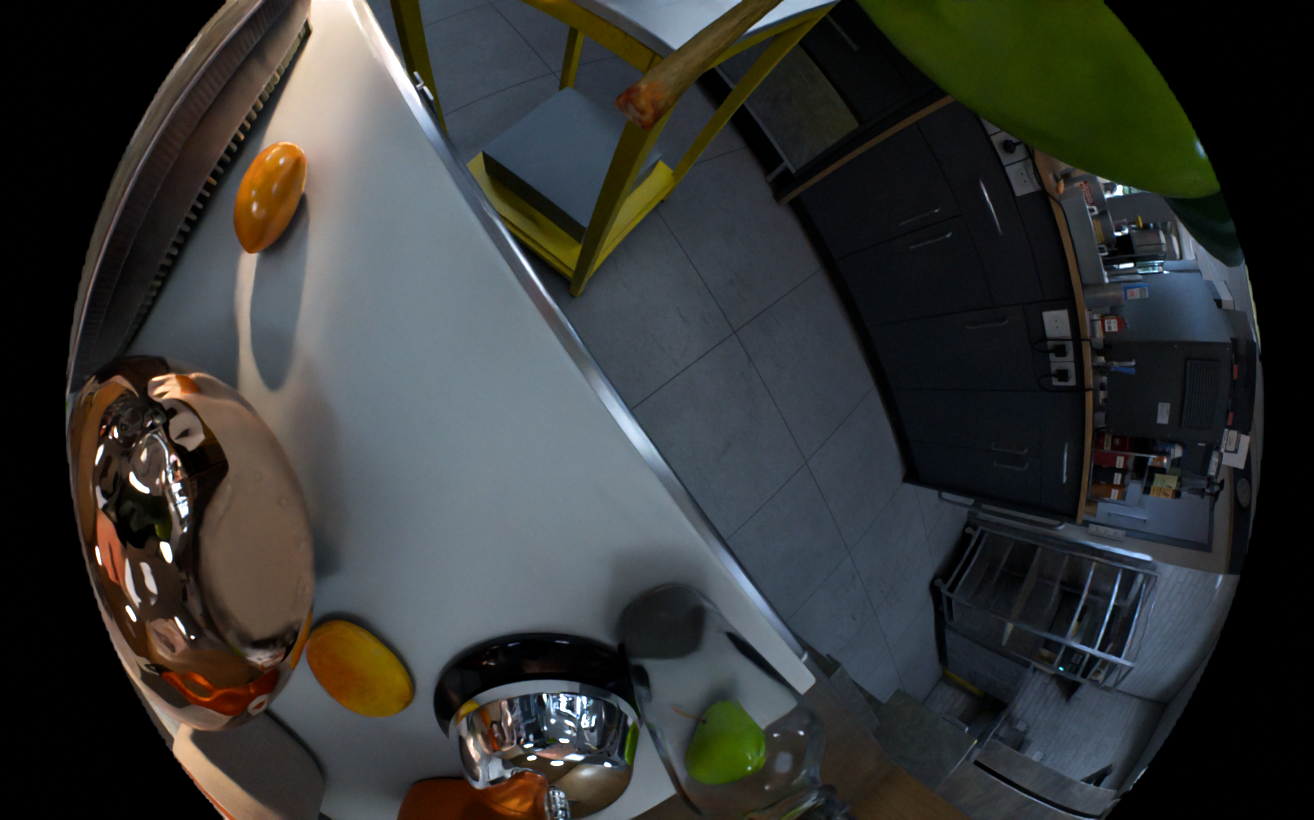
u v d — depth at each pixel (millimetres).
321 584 73
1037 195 467
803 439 1303
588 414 103
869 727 302
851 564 1477
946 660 2140
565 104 685
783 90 832
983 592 1810
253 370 63
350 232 73
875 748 245
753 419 1213
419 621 86
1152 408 370
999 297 733
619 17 180
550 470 100
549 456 100
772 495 1264
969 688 1951
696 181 1092
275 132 52
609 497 107
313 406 73
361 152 70
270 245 57
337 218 70
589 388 104
